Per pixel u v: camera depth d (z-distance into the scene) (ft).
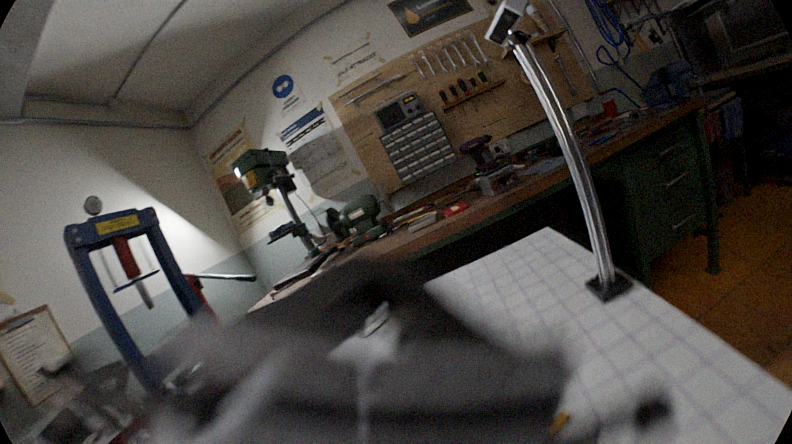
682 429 0.325
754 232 2.057
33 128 1.643
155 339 2.845
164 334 3.035
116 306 2.451
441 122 4.420
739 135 2.239
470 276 2.015
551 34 3.359
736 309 1.636
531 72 0.856
